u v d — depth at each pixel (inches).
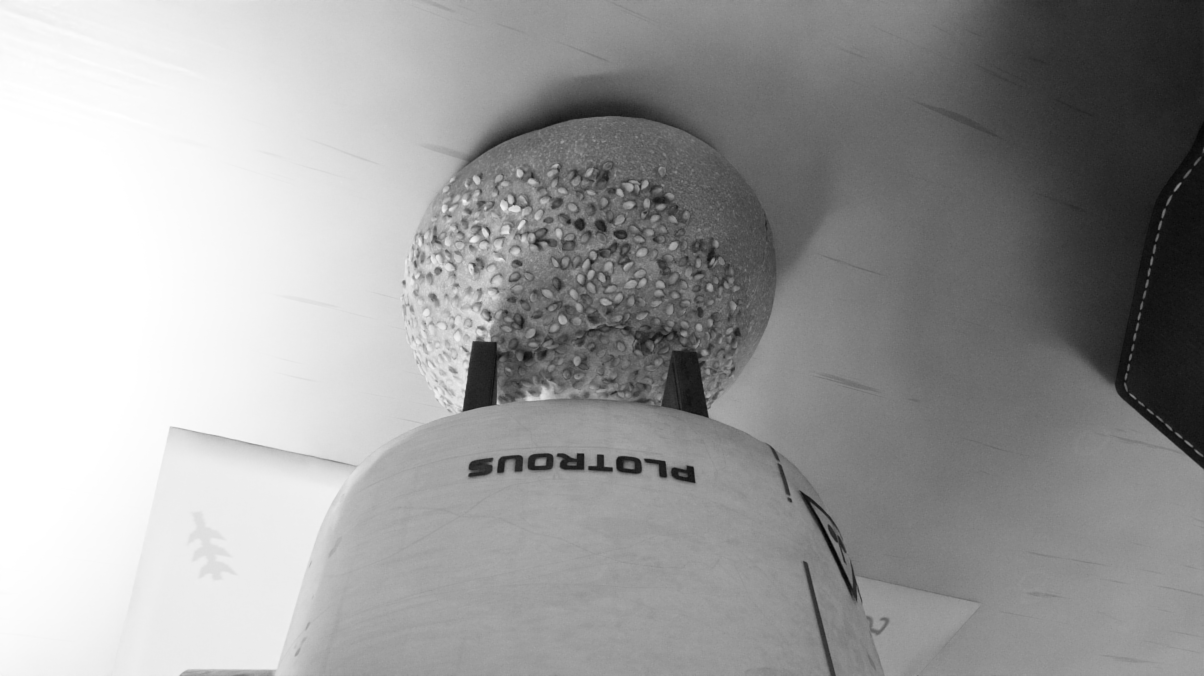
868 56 6.27
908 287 7.45
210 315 6.62
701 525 3.61
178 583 8.05
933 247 7.26
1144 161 7.11
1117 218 7.38
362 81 5.83
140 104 5.71
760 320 6.26
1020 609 10.28
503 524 3.51
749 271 5.90
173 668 8.64
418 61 5.82
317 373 7.04
